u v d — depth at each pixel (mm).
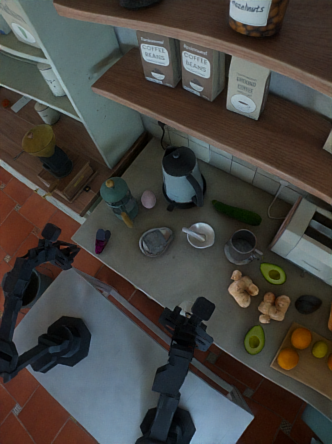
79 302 1206
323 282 929
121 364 1087
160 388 595
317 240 865
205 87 673
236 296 927
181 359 598
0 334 748
